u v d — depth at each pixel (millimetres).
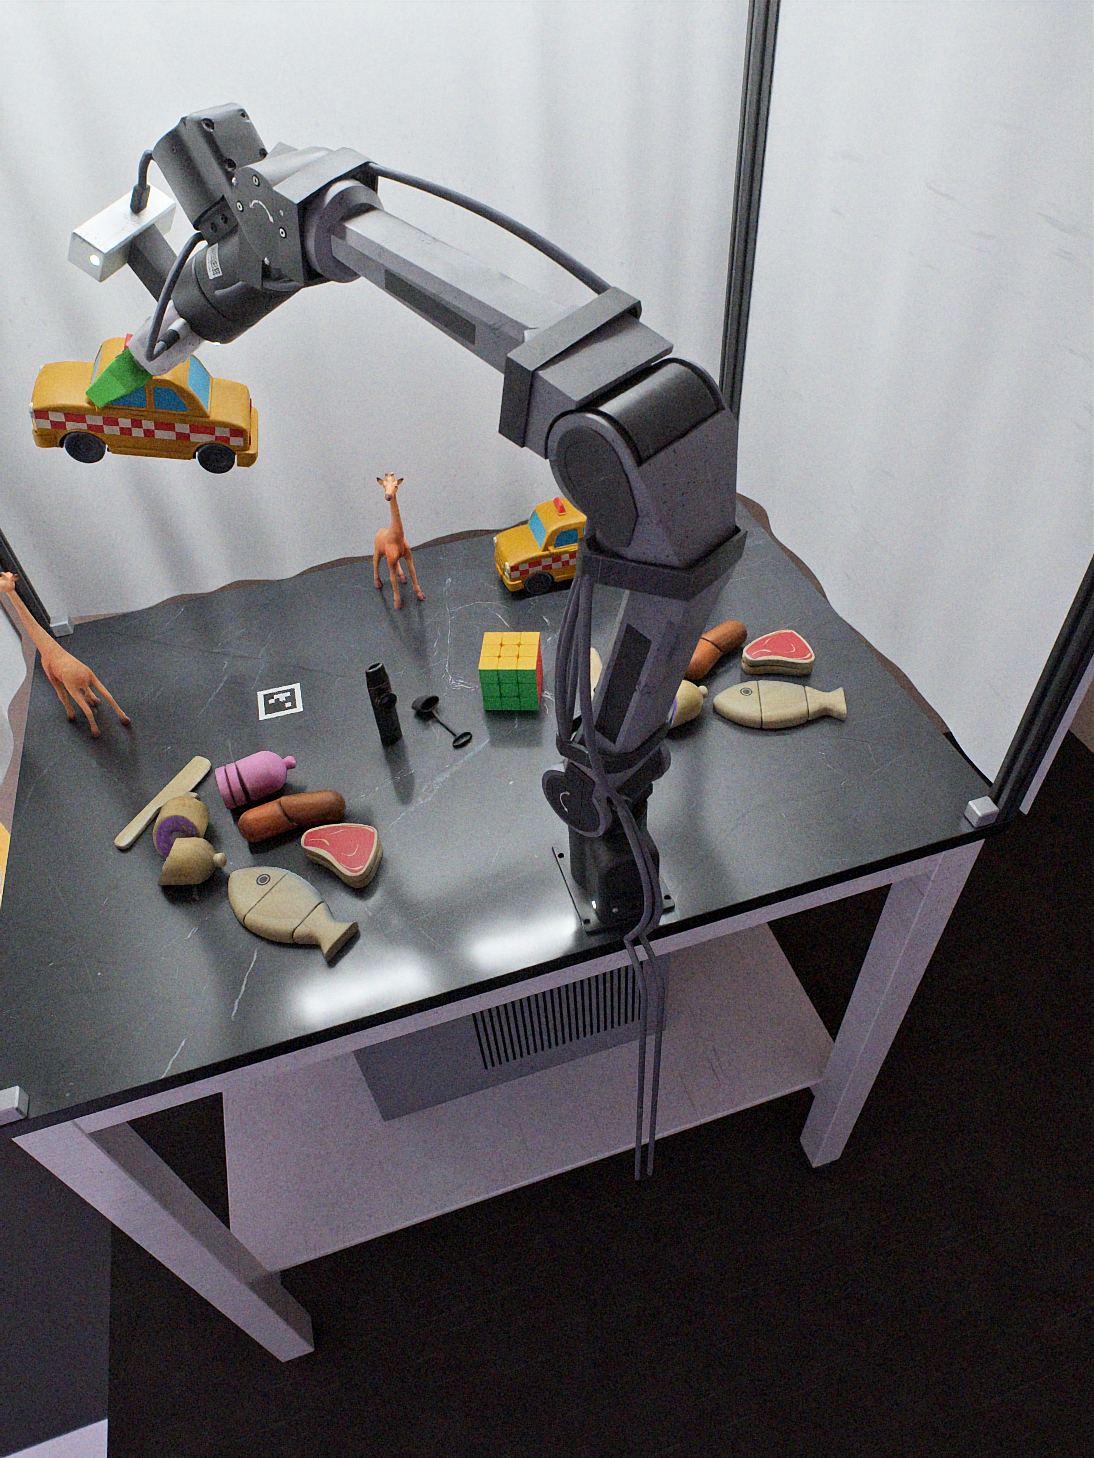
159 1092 690
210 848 791
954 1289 1288
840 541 979
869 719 898
